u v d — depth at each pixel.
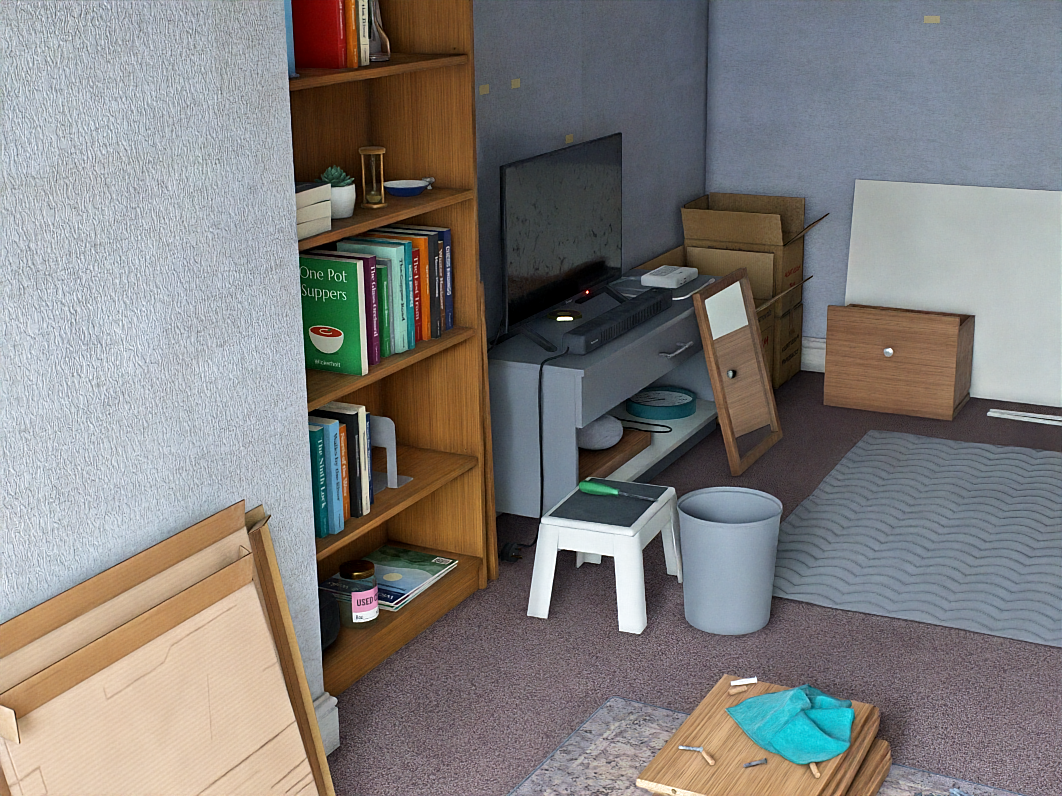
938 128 5.220
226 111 2.554
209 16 2.488
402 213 3.259
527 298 4.029
